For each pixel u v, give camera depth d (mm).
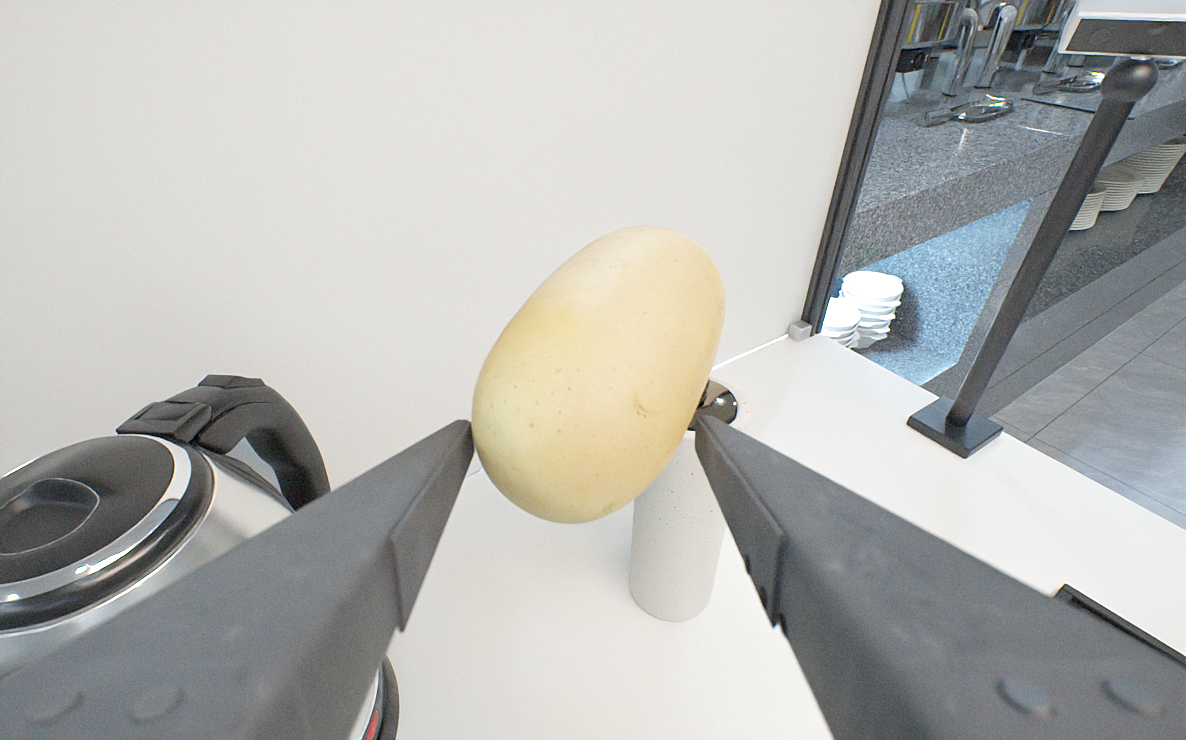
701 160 485
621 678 377
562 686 374
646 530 364
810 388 618
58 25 248
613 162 438
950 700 61
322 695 73
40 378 309
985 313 1338
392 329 408
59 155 269
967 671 64
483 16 337
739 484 123
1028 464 524
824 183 591
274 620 75
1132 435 1778
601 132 419
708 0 412
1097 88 1460
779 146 527
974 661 65
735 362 658
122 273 305
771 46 464
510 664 386
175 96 281
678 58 423
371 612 90
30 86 253
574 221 446
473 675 380
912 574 83
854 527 98
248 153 309
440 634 404
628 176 452
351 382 412
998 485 504
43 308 295
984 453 536
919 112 1291
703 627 404
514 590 430
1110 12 353
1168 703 59
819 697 84
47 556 196
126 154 282
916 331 1464
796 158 548
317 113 316
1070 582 428
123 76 267
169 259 314
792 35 470
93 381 323
